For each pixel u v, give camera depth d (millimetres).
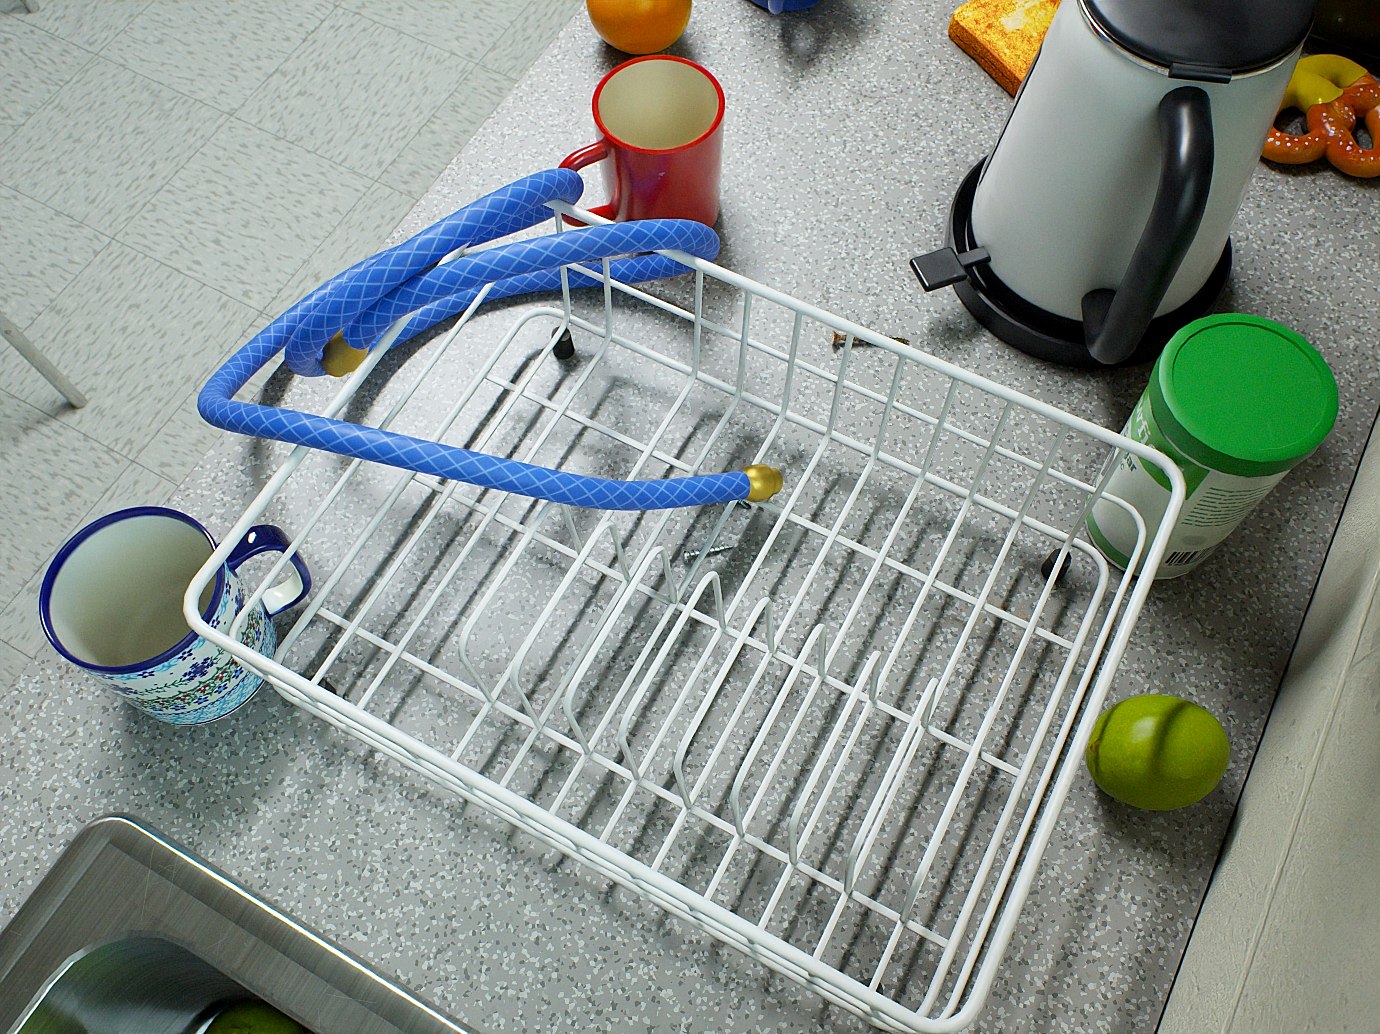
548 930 620
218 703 653
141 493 1768
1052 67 651
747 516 724
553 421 728
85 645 636
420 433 752
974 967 610
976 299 773
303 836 642
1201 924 612
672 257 658
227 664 633
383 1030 597
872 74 884
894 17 909
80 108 2107
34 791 654
